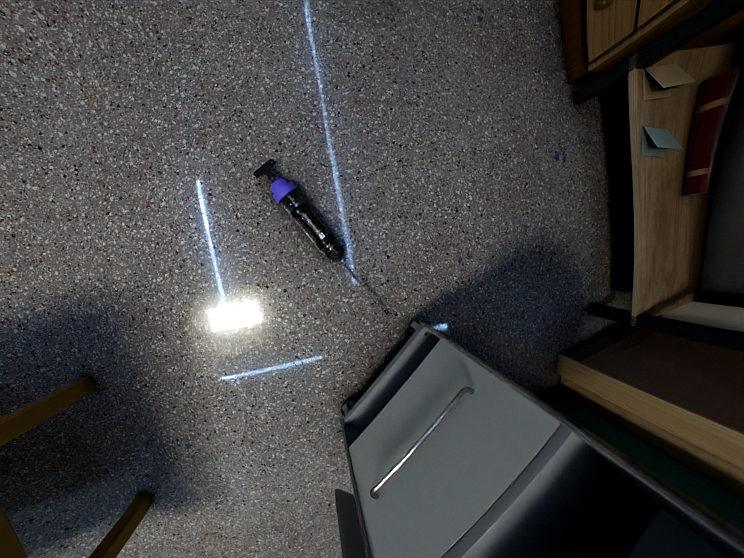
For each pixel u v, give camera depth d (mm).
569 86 893
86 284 641
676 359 798
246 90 670
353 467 570
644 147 739
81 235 622
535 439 310
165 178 657
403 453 486
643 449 660
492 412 396
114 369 687
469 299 907
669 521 356
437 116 796
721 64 762
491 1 778
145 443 734
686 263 881
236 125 679
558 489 292
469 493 328
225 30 629
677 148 717
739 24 726
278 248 752
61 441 675
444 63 776
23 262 596
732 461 556
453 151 823
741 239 826
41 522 697
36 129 565
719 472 597
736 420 566
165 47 602
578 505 311
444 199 838
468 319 918
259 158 706
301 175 737
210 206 696
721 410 593
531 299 971
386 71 743
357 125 750
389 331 859
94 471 708
